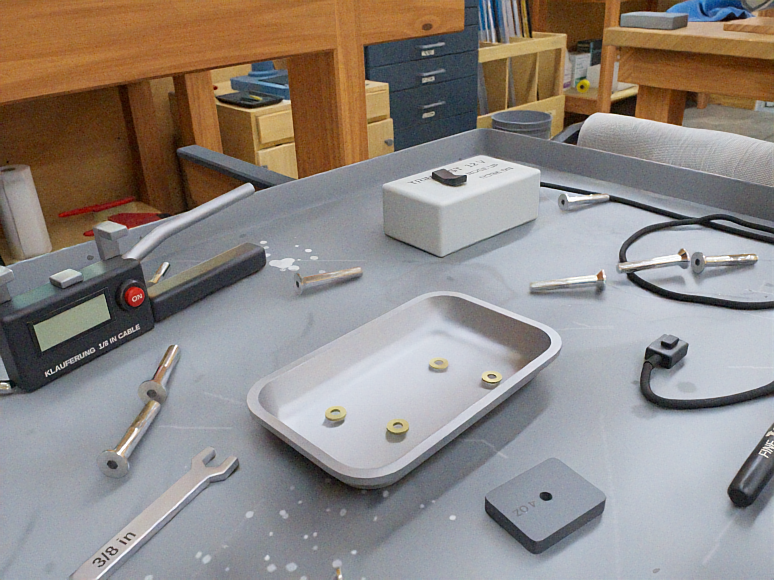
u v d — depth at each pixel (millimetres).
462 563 254
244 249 488
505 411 337
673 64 1492
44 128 2299
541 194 630
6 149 2236
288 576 252
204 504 287
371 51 2556
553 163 694
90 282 381
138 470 308
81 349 385
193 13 529
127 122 2381
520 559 254
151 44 514
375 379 364
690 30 1481
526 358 371
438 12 707
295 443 288
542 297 445
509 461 304
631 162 627
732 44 1355
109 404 355
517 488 278
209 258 525
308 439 321
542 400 344
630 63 1568
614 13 3461
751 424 319
